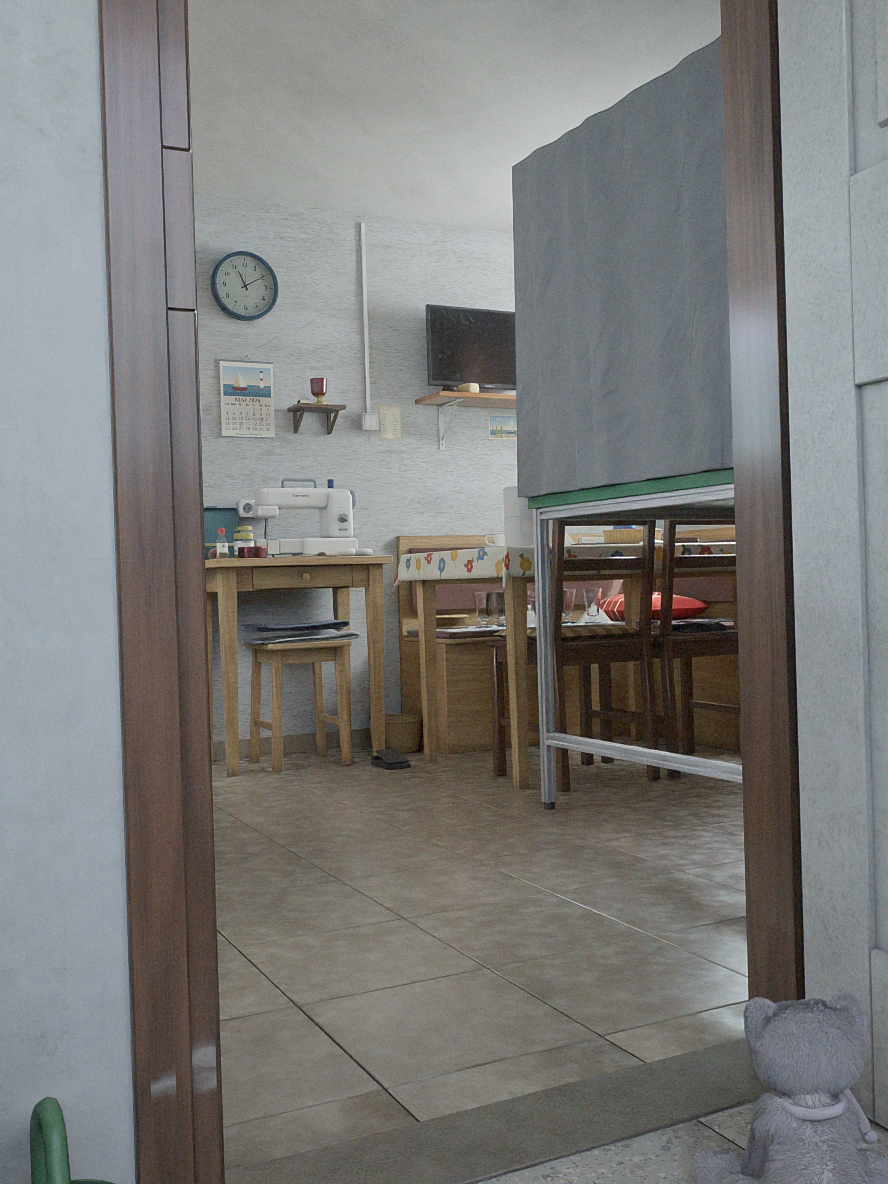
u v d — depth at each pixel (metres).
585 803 3.313
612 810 3.202
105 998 1.072
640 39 3.210
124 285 1.071
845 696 1.355
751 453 1.566
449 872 2.574
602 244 2.878
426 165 4.130
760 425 1.548
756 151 1.539
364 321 4.634
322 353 4.567
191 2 2.933
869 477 1.323
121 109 1.071
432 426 4.779
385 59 3.285
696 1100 1.411
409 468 4.731
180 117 1.108
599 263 2.886
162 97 1.100
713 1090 1.437
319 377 4.560
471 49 3.239
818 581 1.392
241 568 3.994
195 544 1.111
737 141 1.572
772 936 1.558
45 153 1.053
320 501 4.333
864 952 1.339
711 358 2.539
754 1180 1.135
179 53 1.108
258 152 3.959
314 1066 1.557
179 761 1.091
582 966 1.925
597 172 2.886
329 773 3.977
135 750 1.073
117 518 1.068
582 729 3.984
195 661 1.111
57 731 1.054
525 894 2.375
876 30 1.283
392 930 2.156
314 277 4.554
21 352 1.043
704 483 2.611
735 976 1.855
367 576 4.202
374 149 3.963
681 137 2.619
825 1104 1.136
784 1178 1.090
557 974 1.890
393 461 4.699
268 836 3.002
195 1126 1.108
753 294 1.553
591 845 2.792
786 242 1.427
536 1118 1.377
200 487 1.116
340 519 4.329
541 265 3.105
